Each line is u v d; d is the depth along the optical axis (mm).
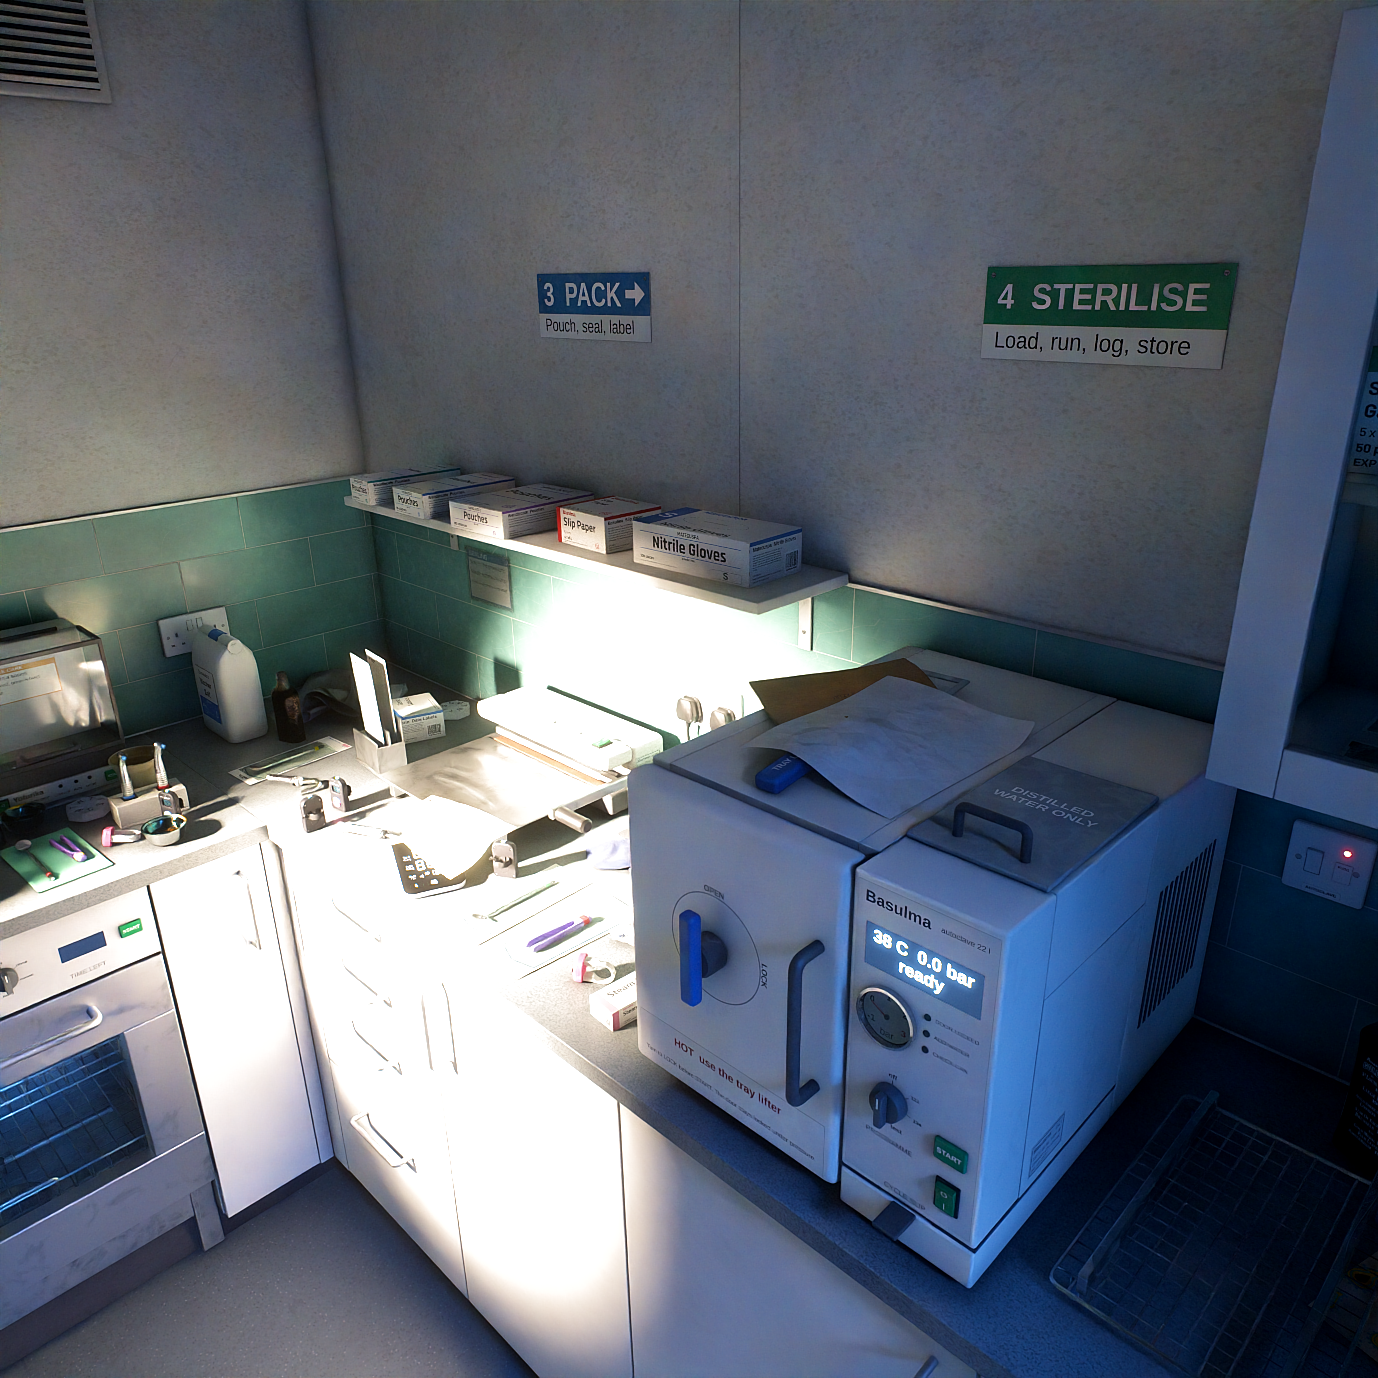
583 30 1692
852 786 1099
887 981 979
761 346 1615
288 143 2255
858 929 987
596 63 1692
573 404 1959
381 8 2036
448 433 2273
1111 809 1050
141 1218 1976
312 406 2434
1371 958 1226
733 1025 1156
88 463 2134
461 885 1719
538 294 1940
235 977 1991
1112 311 1236
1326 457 845
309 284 2360
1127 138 1176
